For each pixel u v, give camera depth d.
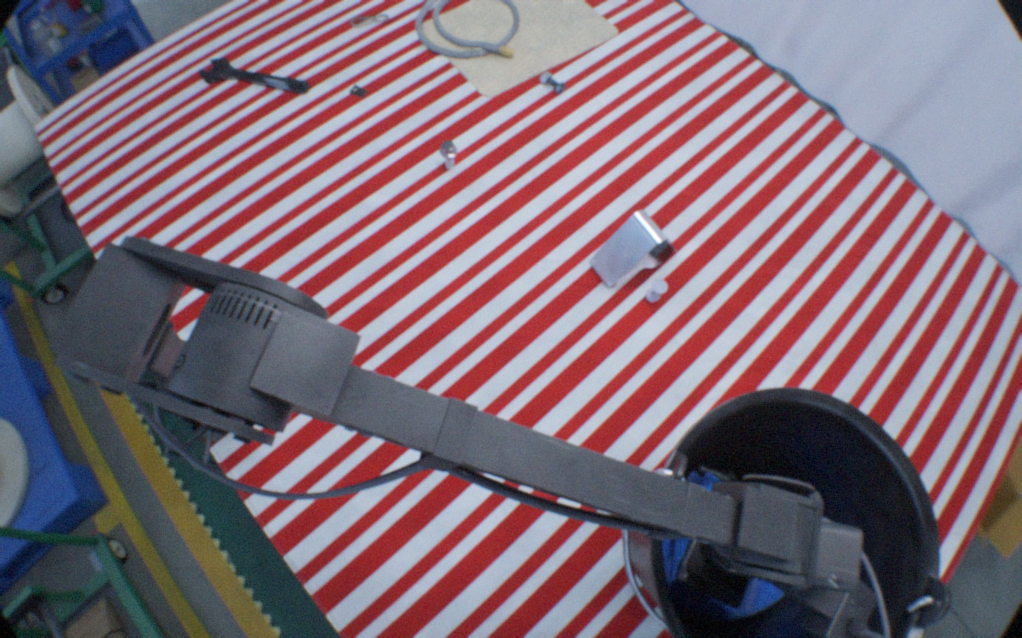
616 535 0.682
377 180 0.883
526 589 0.653
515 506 0.692
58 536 1.127
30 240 1.534
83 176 0.869
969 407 0.769
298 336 0.260
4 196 1.367
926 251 0.881
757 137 0.959
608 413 0.745
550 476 0.305
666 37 1.055
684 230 0.870
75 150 0.892
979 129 0.781
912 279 0.856
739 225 0.879
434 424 0.289
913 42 0.780
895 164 1.647
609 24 1.056
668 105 0.978
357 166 0.892
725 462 0.683
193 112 0.931
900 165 1.634
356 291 0.802
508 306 0.803
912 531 0.460
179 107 0.935
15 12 1.257
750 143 0.952
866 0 0.804
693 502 0.334
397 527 0.675
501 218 0.864
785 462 0.607
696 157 0.932
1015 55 0.643
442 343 0.775
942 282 0.858
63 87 1.937
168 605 1.364
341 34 1.020
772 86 1.017
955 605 1.429
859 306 0.830
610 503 0.314
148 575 1.391
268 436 0.259
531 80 0.986
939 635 1.393
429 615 0.636
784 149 0.952
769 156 0.943
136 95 0.947
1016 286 0.865
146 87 0.955
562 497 0.326
